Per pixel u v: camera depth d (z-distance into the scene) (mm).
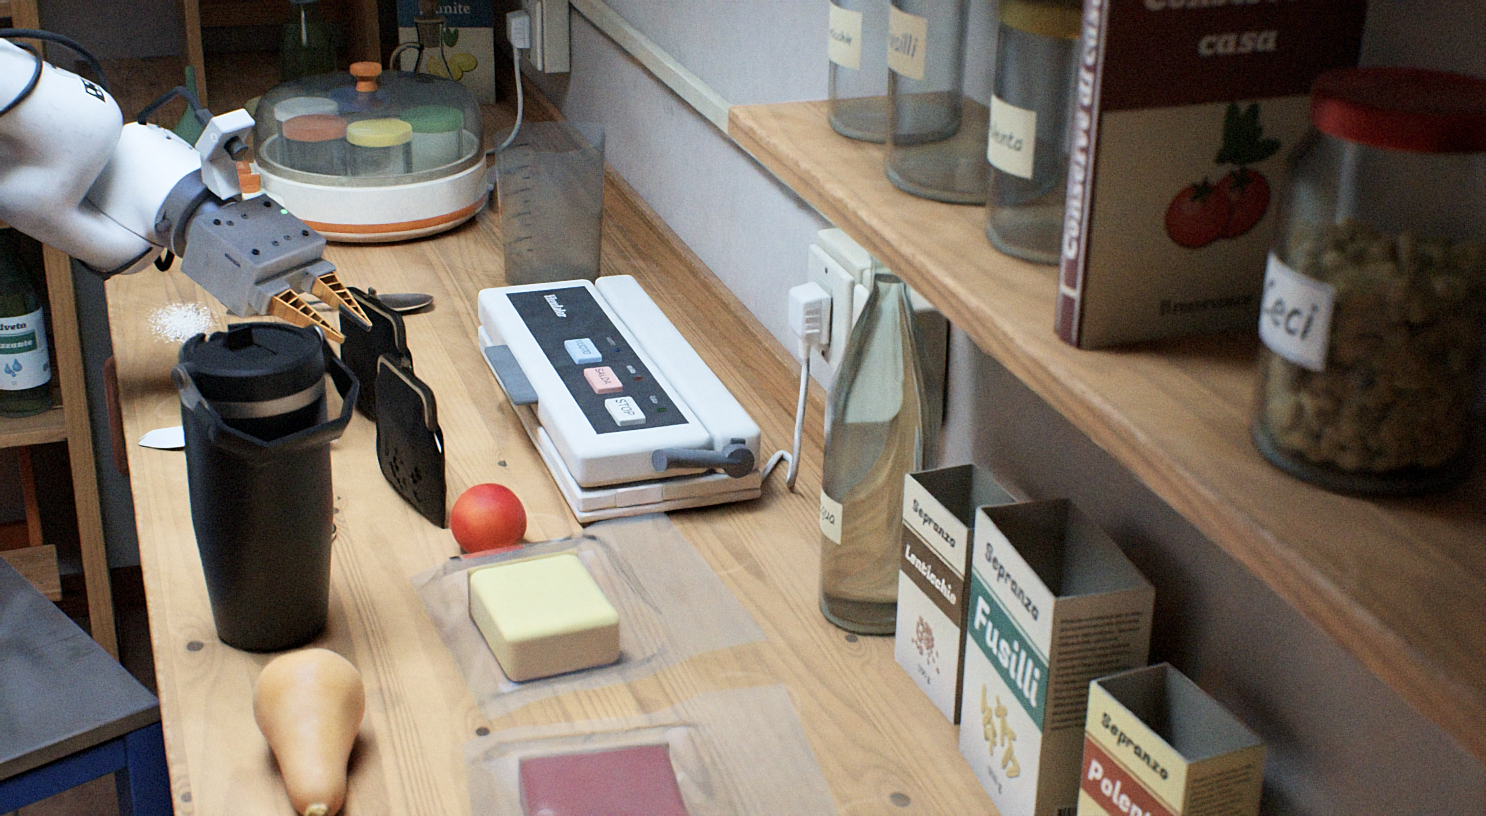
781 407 1720
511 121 2550
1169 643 1152
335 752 1162
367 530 1493
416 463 1488
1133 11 845
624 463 1492
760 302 1791
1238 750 1000
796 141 1208
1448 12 861
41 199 1513
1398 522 747
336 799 1145
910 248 1028
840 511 1334
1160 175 882
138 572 3110
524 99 2559
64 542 3064
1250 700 1075
